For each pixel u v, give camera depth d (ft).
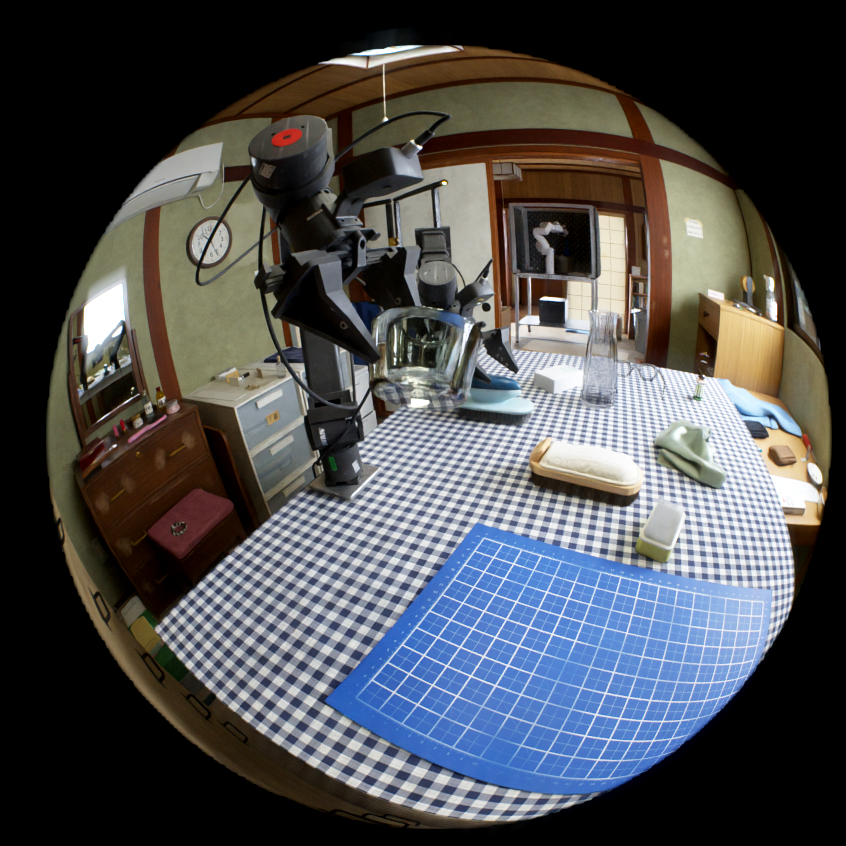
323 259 0.725
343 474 1.843
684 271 4.929
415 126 5.511
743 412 2.988
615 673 0.891
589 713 0.784
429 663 1.027
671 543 1.237
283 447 5.412
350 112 5.664
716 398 2.602
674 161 3.769
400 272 0.999
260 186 0.719
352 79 3.831
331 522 1.678
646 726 0.665
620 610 1.110
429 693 0.928
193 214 4.307
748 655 0.687
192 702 1.907
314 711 0.857
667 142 3.579
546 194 14.156
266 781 0.891
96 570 3.391
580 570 1.309
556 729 0.760
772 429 2.783
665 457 1.879
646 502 1.610
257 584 1.332
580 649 1.005
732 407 2.436
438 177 6.087
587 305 16.124
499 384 2.347
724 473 1.588
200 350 5.361
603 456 1.664
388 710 0.874
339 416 1.642
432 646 1.085
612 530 1.484
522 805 0.506
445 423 2.482
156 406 4.661
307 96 4.182
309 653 1.061
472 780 0.639
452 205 6.297
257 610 1.212
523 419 2.366
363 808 1.783
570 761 0.638
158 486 3.949
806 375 2.441
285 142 0.601
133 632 2.580
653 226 4.797
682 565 1.229
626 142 4.061
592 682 0.884
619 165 10.378
